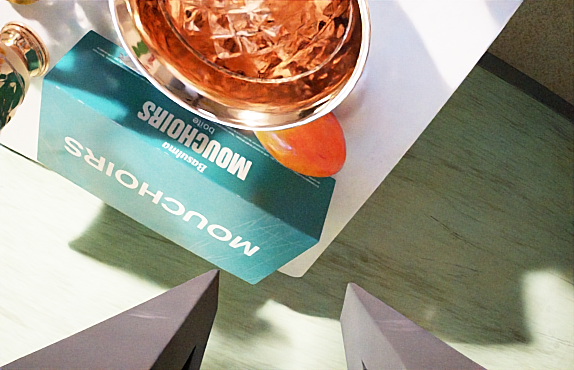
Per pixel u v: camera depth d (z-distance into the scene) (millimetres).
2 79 282
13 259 424
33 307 406
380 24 242
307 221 318
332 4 191
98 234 475
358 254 569
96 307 431
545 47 929
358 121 301
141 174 312
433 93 267
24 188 472
